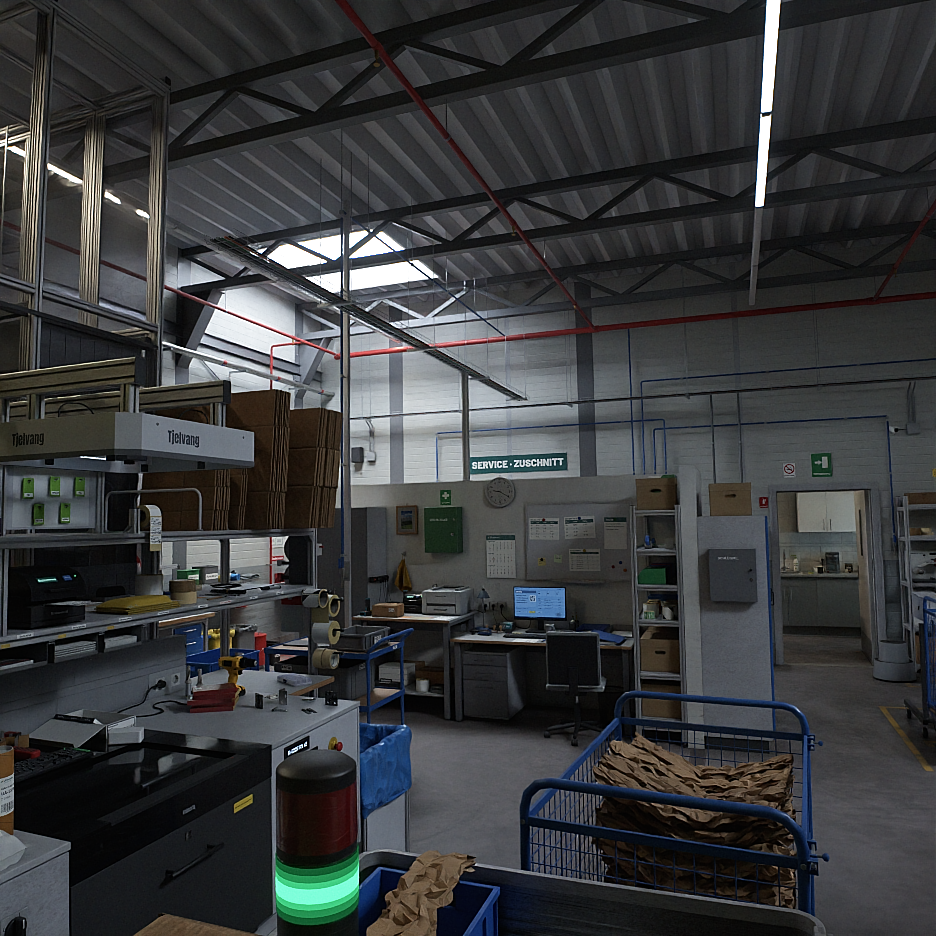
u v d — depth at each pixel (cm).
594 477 693.5
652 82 526.6
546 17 460.1
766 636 544.3
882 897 329.1
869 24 478.7
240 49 500.2
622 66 527.6
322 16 469.5
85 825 189.0
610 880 236.7
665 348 932.6
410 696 741.7
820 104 557.5
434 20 452.4
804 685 750.9
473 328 1028.4
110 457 215.1
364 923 158.0
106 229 731.3
